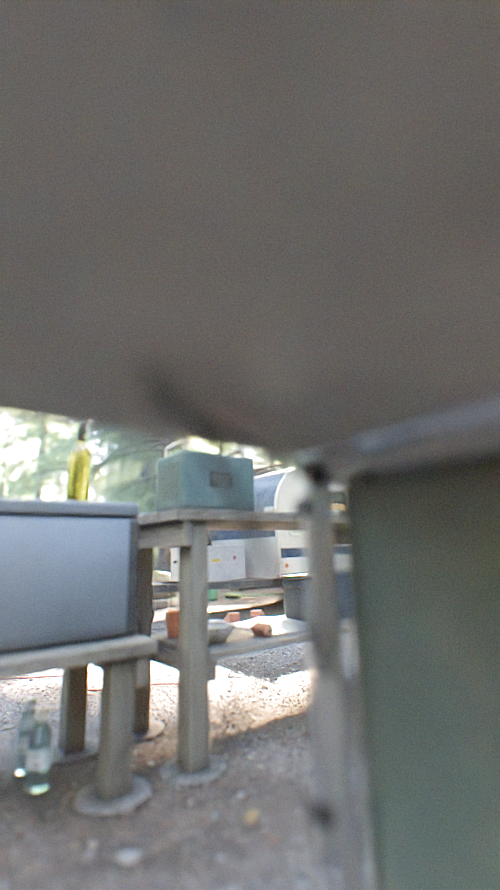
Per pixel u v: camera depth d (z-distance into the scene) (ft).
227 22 0.372
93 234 0.612
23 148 0.481
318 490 2.169
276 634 5.753
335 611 2.028
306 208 0.578
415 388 1.251
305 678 7.677
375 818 1.815
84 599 4.406
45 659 3.791
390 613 1.874
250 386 1.195
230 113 0.450
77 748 4.987
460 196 0.567
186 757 4.476
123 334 0.892
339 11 0.367
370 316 0.853
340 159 0.507
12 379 1.097
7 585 4.026
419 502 1.830
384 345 0.978
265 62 0.404
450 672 1.649
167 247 0.643
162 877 3.028
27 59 0.395
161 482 5.630
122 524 4.798
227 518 5.181
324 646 1.965
